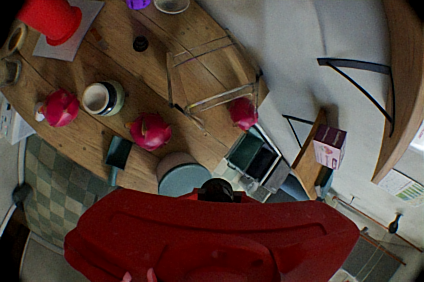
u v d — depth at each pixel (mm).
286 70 378
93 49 195
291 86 431
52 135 193
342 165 584
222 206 100
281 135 915
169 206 92
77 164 858
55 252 582
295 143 857
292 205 99
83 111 238
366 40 102
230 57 391
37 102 134
